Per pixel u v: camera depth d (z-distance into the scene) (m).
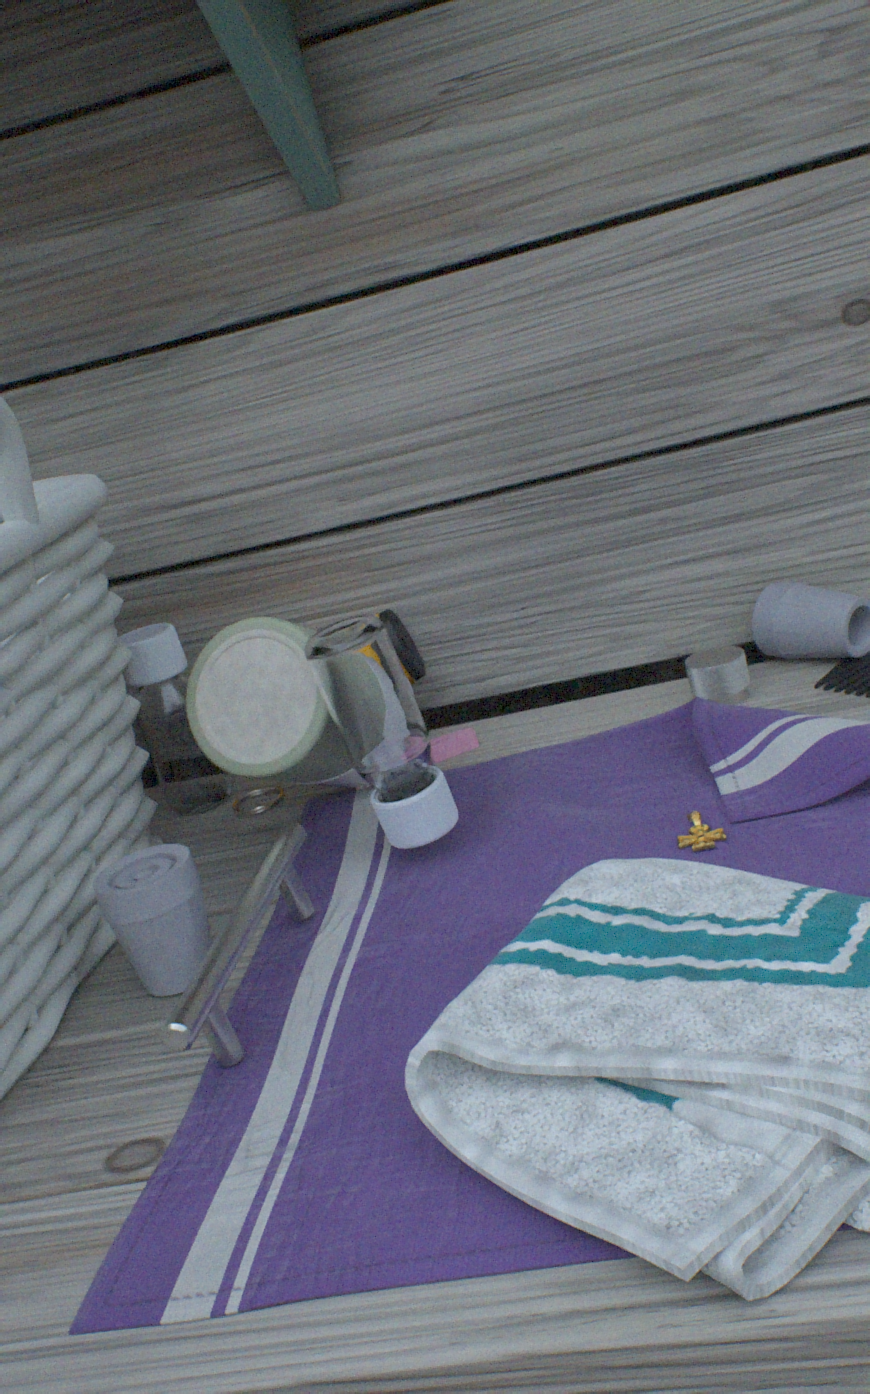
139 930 0.560
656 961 0.443
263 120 0.663
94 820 0.621
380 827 0.680
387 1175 0.429
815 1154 0.364
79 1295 0.418
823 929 0.436
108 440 0.785
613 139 0.698
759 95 0.683
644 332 0.729
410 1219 0.407
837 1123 0.363
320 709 0.615
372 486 0.776
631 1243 0.351
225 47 0.620
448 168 0.711
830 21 0.668
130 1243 0.432
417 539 0.784
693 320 0.724
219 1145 0.467
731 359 0.729
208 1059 0.522
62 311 0.761
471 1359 0.356
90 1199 0.461
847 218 0.698
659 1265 0.345
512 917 0.558
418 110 0.703
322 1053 0.502
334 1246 0.405
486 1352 0.356
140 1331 0.396
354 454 0.771
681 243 0.711
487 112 0.700
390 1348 0.365
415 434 0.763
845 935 0.429
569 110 0.695
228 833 0.728
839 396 0.730
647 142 0.696
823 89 0.679
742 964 0.428
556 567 0.781
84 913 0.613
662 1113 0.392
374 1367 0.362
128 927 0.561
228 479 0.785
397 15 0.770
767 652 0.746
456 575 0.790
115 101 0.805
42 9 0.707
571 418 0.750
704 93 0.686
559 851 0.582
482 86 0.696
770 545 0.762
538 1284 0.372
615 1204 0.367
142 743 0.853
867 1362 0.341
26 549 0.571
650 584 0.778
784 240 0.705
